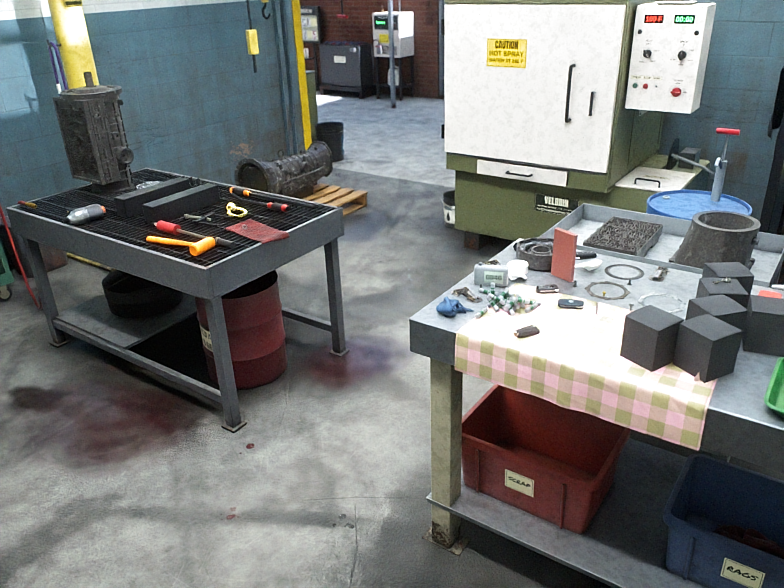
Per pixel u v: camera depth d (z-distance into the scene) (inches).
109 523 98.30
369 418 119.15
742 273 74.45
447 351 76.07
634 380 64.34
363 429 116.37
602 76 144.89
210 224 119.16
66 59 168.39
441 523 90.36
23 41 174.77
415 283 169.12
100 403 125.90
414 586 86.61
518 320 76.09
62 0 162.35
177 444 114.30
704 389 62.86
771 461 59.05
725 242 88.69
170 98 215.07
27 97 178.81
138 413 122.64
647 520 85.04
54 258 183.35
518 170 165.51
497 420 98.33
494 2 153.19
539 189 170.17
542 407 94.21
